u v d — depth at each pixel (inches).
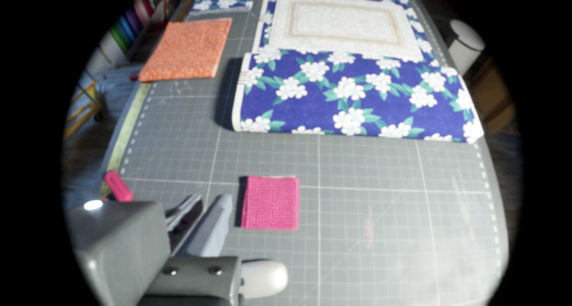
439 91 17.51
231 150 17.57
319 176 16.72
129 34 70.16
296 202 15.06
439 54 22.47
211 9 24.57
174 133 18.22
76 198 52.55
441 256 14.38
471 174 16.80
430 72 18.51
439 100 17.11
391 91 17.34
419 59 21.75
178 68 19.99
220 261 2.69
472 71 71.73
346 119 16.39
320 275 14.06
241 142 17.85
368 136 18.09
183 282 2.25
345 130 16.85
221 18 24.62
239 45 22.47
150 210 2.27
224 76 20.69
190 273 2.41
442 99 17.16
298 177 16.69
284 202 15.15
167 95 19.89
